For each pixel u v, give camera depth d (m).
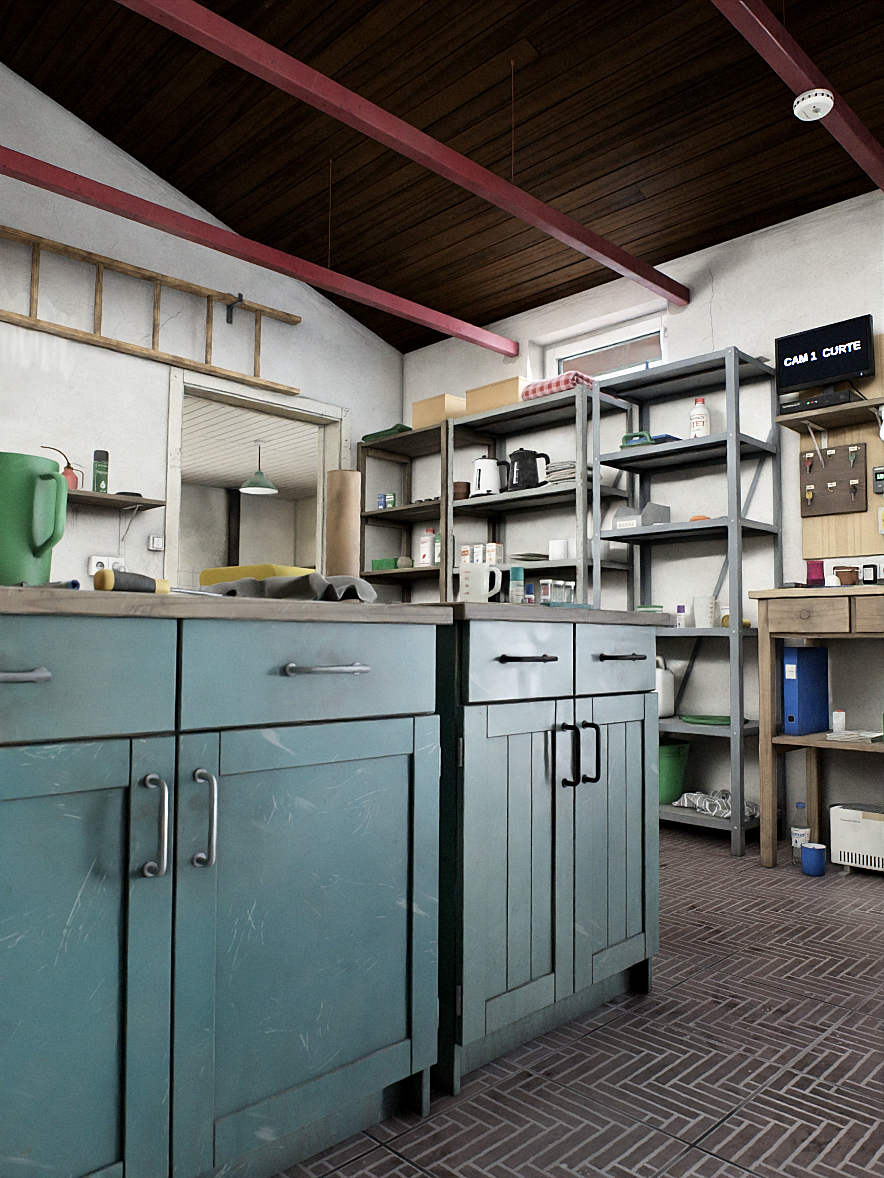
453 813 1.476
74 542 3.750
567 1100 1.437
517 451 4.083
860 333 3.106
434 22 2.974
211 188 4.098
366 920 1.297
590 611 1.711
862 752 3.190
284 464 8.193
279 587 1.342
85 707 1.001
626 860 1.817
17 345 3.604
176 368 4.116
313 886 1.230
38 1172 0.946
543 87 3.138
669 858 3.076
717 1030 1.700
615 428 4.064
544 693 1.628
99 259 3.786
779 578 3.415
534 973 1.589
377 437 4.711
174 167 4.006
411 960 1.352
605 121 3.224
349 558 1.512
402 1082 1.403
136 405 3.977
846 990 1.895
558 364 4.505
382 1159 1.266
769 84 2.915
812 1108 1.407
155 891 1.053
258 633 1.173
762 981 1.949
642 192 3.523
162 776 1.066
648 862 1.865
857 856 2.836
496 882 1.523
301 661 1.222
